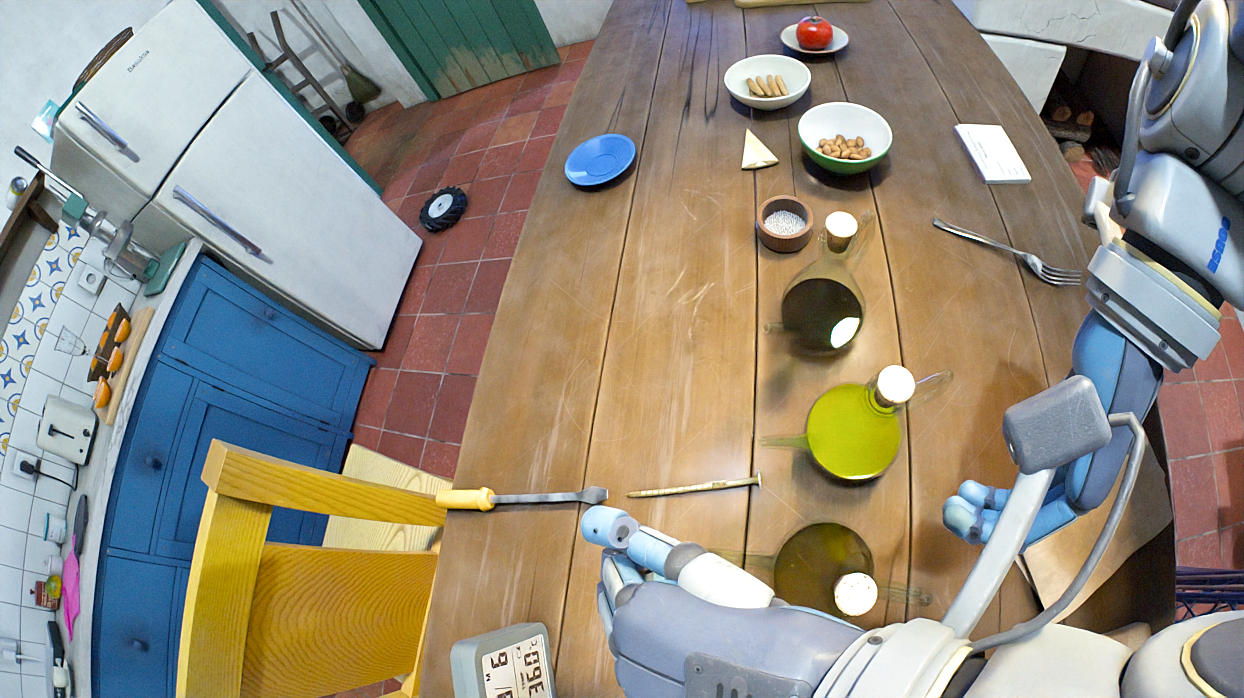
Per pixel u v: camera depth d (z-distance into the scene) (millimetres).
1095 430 64
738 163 548
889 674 69
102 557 502
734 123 587
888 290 417
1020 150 441
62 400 589
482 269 1670
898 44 594
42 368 582
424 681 351
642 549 152
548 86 2214
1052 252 373
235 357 1018
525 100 2209
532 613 367
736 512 366
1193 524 558
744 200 518
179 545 743
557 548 392
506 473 441
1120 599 207
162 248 959
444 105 2519
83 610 390
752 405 407
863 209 468
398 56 2247
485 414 481
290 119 1089
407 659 510
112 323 756
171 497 752
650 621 120
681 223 527
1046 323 346
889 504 330
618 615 129
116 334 717
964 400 346
